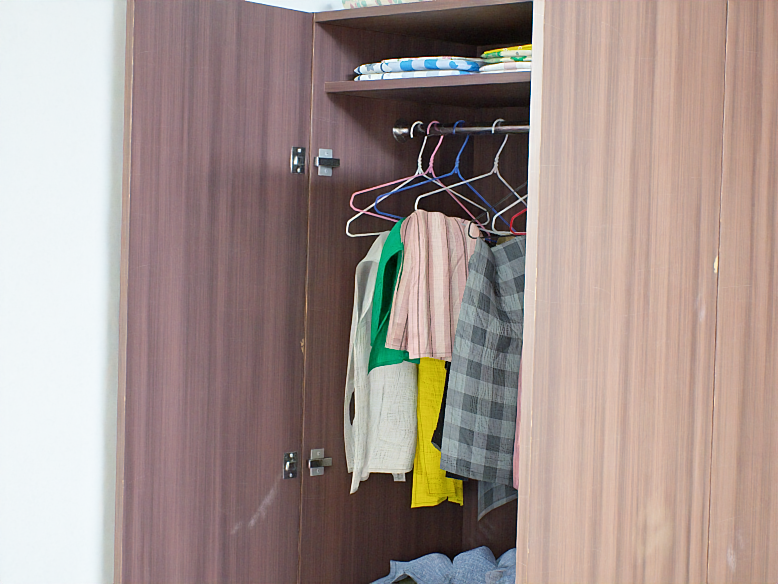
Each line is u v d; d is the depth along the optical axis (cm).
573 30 212.9
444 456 283.6
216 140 282.3
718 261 242.5
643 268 227.5
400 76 297.0
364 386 305.8
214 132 281.9
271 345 295.7
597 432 221.0
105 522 276.7
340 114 306.7
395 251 286.1
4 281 260.5
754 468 251.9
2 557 262.4
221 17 282.0
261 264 292.7
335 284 307.7
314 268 303.6
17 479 263.8
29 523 265.8
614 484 224.6
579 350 217.1
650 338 229.6
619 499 225.6
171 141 273.9
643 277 227.6
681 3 231.7
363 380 305.4
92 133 271.3
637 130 224.9
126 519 269.6
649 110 226.9
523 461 210.9
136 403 270.3
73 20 267.6
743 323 247.8
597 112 217.7
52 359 267.6
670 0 229.6
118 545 269.5
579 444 218.0
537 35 208.9
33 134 263.1
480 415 283.0
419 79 287.2
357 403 304.8
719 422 244.3
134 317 269.1
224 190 284.4
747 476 250.6
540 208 209.4
